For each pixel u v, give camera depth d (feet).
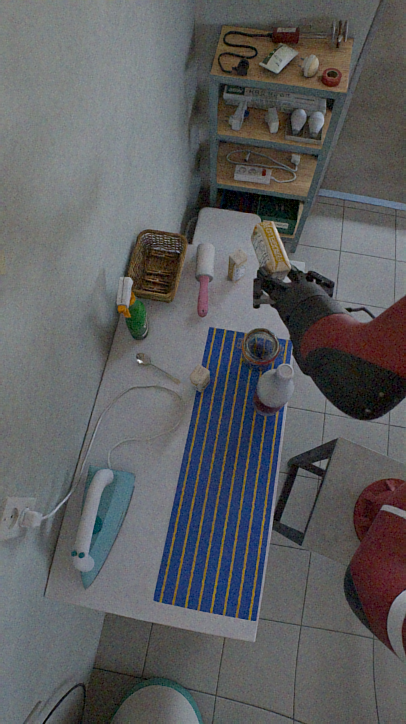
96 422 3.314
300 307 1.741
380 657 4.970
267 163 5.773
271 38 4.283
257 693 4.845
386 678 4.911
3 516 2.101
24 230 1.914
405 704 4.858
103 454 3.232
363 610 1.959
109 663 4.941
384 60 8.475
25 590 2.576
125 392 3.383
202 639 5.034
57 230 2.244
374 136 7.785
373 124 7.894
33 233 2.001
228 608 2.872
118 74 2.621
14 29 1.631
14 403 2.110
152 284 3.707
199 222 5.676
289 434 5.892
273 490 3.141
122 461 3.214
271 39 4.278
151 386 3.398
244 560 2.980
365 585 2.007
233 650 4.992
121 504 2.947
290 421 5.954
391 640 1.739
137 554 2.994
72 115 2.134
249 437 3.273
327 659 4.957
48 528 2.833
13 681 2.703
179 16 3.808
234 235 5.607
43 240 2.113
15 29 1.637
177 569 2.959
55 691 3.641
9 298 1.898
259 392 2.830
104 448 3.247
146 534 3.040
